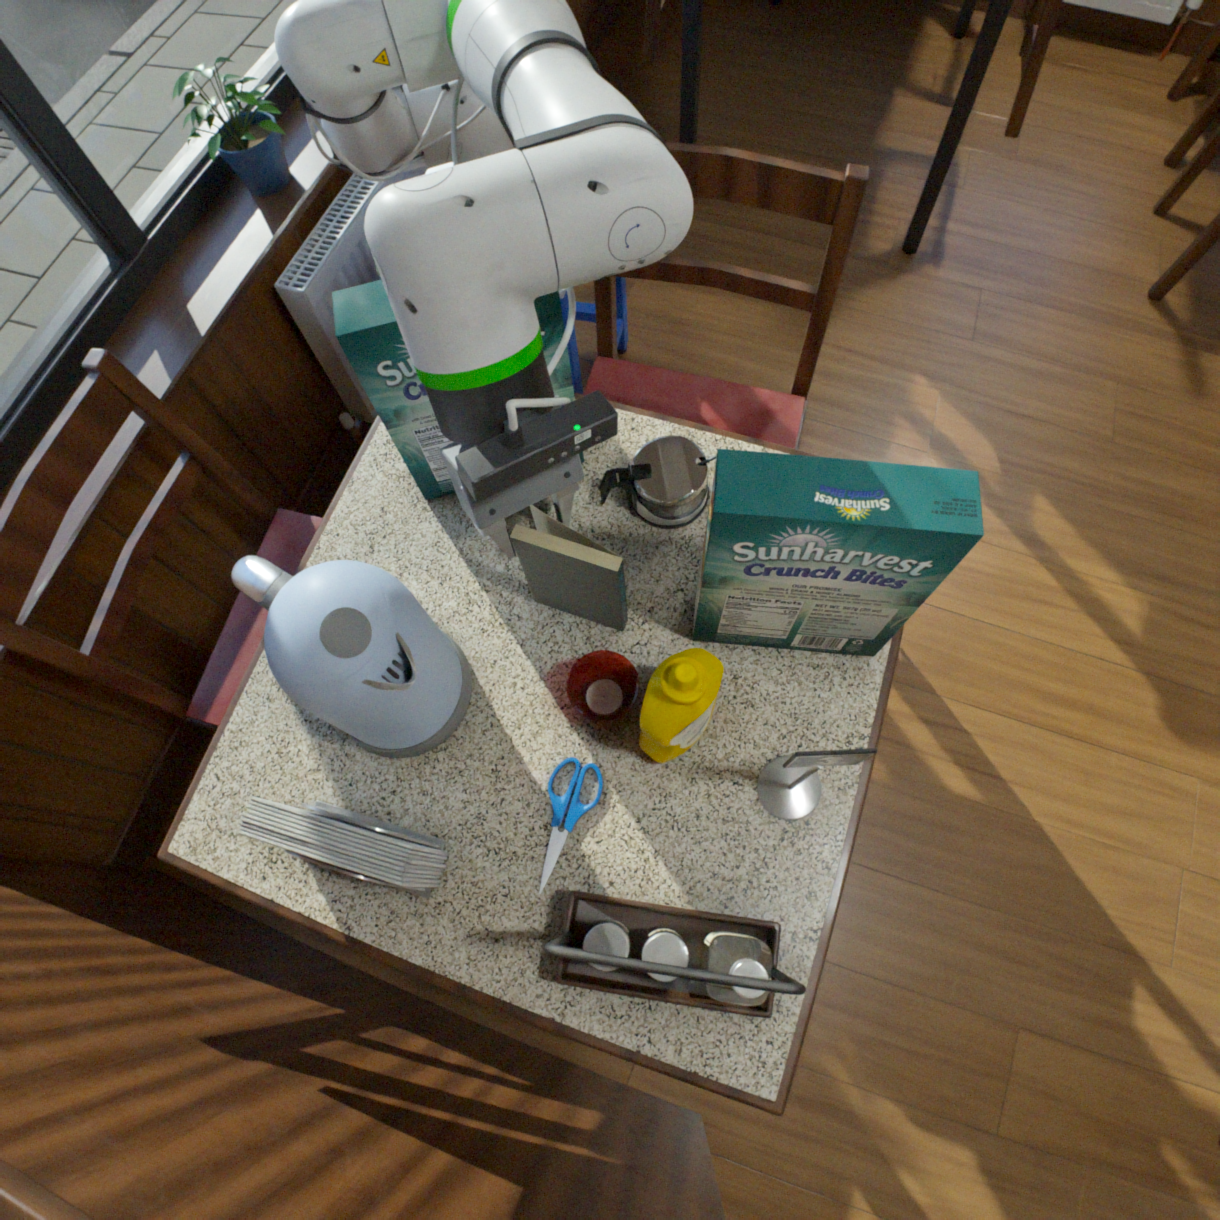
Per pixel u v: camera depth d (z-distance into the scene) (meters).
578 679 0.818
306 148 1.402
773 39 2.370
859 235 2.004
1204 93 2.176
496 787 0.780
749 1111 1.261
